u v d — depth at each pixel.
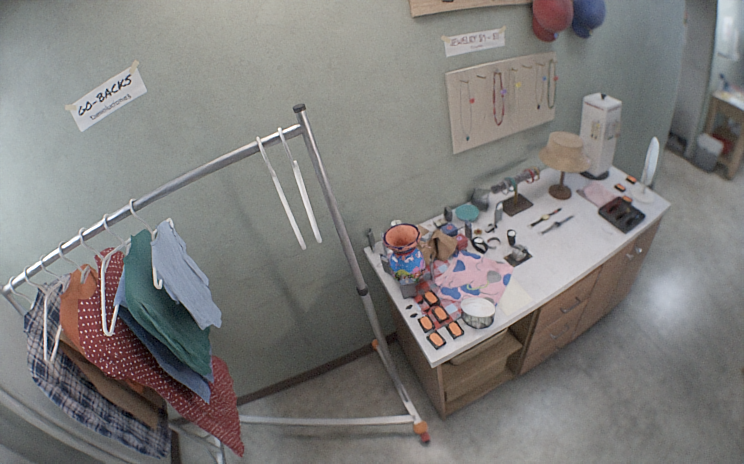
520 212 1.467
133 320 0.772
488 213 1.513
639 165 2.137
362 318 1.811
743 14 1.677
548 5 0.992
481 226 1.459
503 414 1.557
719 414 1.032
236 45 0.855
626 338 1.636
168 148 0.947
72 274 0.734
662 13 1.320
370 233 1.432
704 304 1.558
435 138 1.324
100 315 0.708
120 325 0.780
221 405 1.203
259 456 1.622
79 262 0.996
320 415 1.778
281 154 1.126
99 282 0.754
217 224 1.177
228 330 1.498
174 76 0.829
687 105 2.624
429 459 1.472
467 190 1.557
